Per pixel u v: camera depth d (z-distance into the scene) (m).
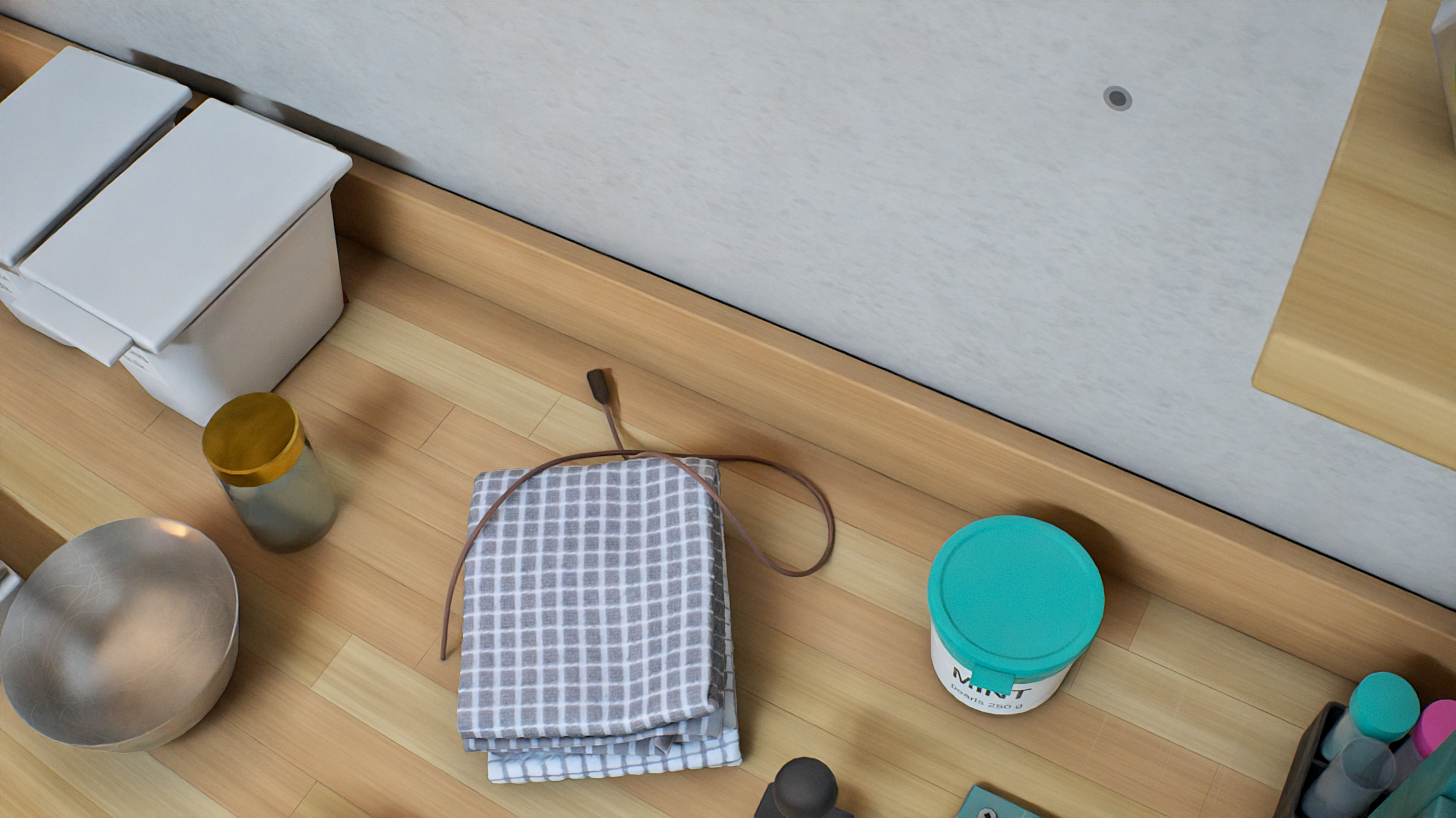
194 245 0.799
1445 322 0.310
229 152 0.851
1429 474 0.625
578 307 0.887
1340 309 0.313
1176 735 0.727
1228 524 0.717
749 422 0.871
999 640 0.684
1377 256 0.324
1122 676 0.751
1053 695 0.746
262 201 0.820
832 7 0.617
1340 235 0.329
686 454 0.849
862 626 0.778
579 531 0.745
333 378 0.907
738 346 0.822
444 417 0.883
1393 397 0.303
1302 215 0.560
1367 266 0.322
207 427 0.775
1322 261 0.323
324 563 0.817
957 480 0.804
